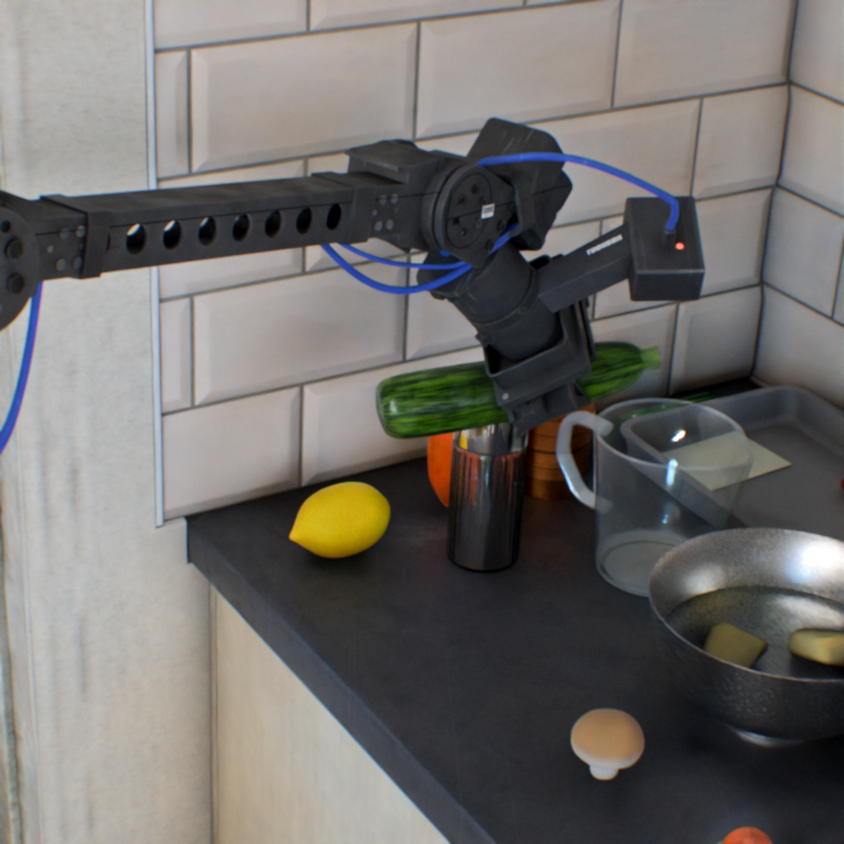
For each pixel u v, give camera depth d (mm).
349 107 1503
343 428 1634
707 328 1817
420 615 1473
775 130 1756
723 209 1764
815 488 1679
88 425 1494
